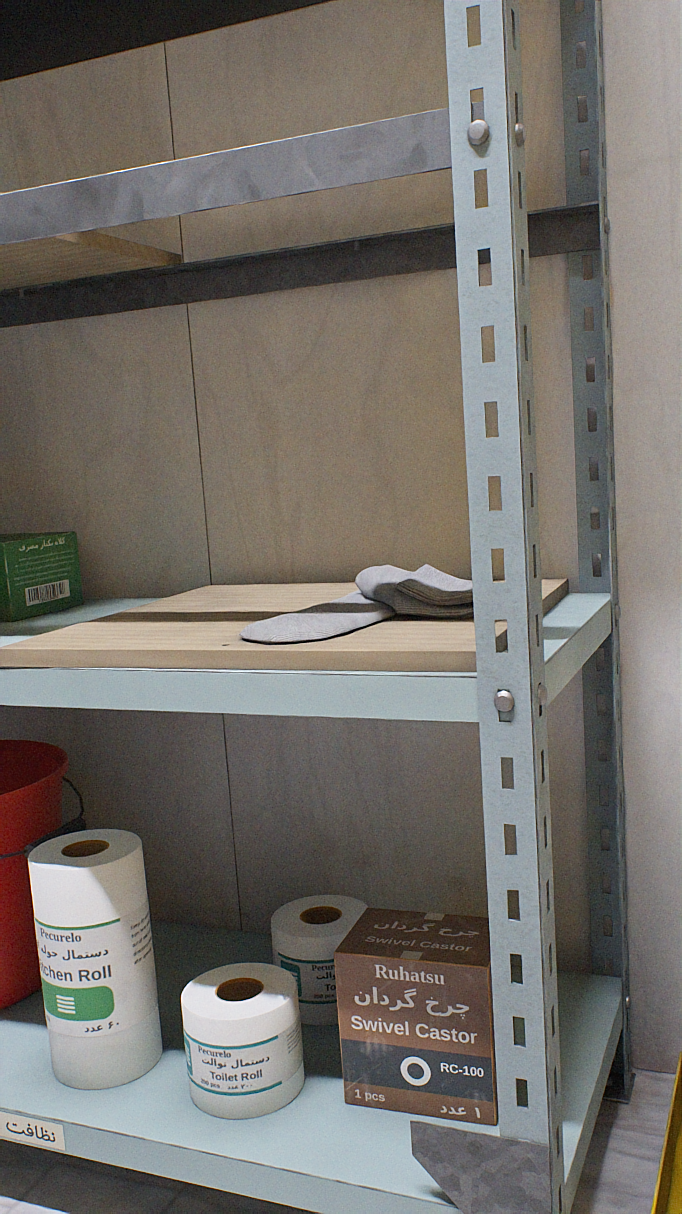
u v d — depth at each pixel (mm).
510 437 725
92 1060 1031
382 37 1129
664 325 1071
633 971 1197
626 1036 1162
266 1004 983
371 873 1304
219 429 1280
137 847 1048
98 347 1325
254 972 1045
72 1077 1040
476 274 715
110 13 1242
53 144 1301
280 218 1206
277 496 1266
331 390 1218
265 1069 972
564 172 1083
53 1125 997
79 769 1447
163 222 1262
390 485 1210
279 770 1329
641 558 1118
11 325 1340
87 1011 1023
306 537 1261
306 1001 1124
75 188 822
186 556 1327
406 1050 956
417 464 1194
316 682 815
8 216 849
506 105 691
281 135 1190
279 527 1272
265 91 1188
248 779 1348
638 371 1088
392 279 1169
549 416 1129
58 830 1197
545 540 1153
